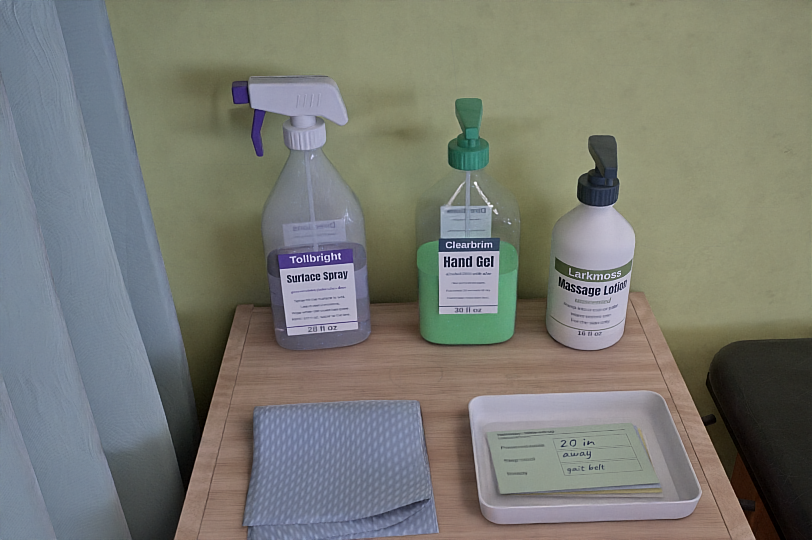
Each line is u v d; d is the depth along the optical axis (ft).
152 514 2.680
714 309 3.134
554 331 2.795
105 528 2.368
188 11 2.540
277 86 2.400
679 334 3.191
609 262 2.586
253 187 2.846
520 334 2.858
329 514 2.193
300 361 2.765
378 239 2.957
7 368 1.997
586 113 2.729
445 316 2.740
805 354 2.946
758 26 2.591
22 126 1.985
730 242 2.987
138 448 2.540
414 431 2.382
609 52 2.626
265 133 2.746
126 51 2.600
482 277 2.656
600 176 2.545
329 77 2.472
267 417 2.407
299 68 2.636
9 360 1.989
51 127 2.004
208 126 2.731
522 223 2.934
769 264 3.036
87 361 2.337
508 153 2.797
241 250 2.971
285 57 2.618
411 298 3.087
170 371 2.878
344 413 2.418
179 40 2.585
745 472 2.977
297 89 2.411
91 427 2.207
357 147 2.777
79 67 2.281
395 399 2.595
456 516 2.200
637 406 2.492
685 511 2.138
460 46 2.609
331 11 2.547
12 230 1.852
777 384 2.815
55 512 2.263
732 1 2.551
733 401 2.802
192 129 2.735
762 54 2.637
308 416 2.411
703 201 2.901
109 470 2.307
